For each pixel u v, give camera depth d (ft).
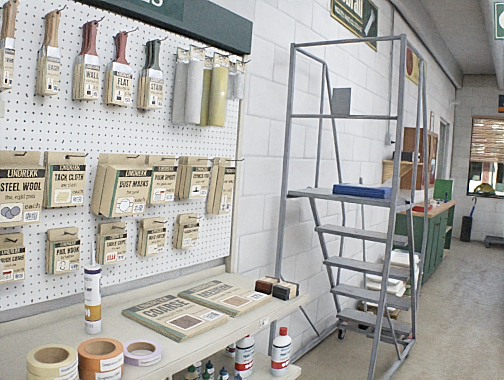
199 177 5.019
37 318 3.751
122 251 4.294
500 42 15.830
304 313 8.249
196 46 4.676
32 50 3.425
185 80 4.772
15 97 3.351
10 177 2.990
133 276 4.671
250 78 6.415
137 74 4.458
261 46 6.567
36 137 3.563
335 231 7.857
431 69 17.819
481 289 14.225
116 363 2.987
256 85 6.554
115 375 2.983
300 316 8.700
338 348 9.474
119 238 4.228
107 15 4.037
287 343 5.299
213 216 5.784
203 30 5.130
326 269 9.602
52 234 3.624
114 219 4.390
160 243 4.744
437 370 8.322
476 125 23.736
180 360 3.457
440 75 19.824
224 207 5.556
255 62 6.472
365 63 10.537
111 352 3.024
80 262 4.066
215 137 5.664
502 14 8.585
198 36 5.159
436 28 16.176
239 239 6.574
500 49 16.263
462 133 24.361
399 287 11.258
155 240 4.669
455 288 14.364
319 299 9.431
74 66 3.805
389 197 6.848
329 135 8.992
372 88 11.116
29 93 3.457
